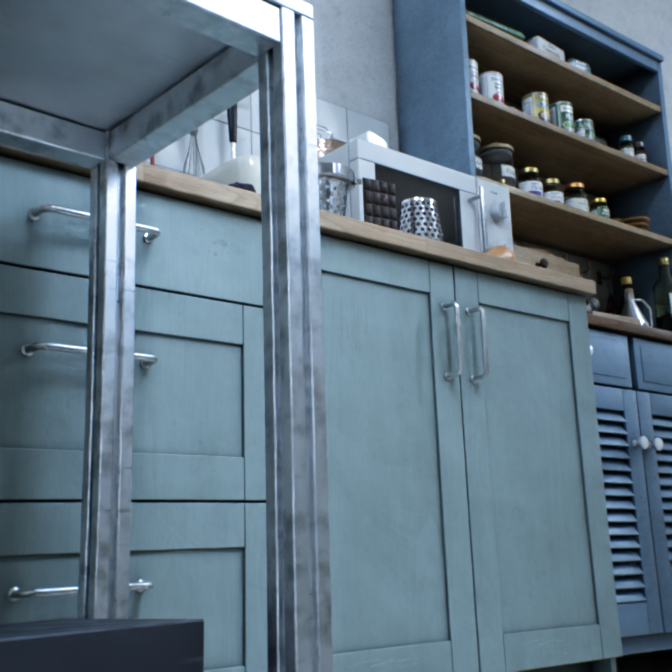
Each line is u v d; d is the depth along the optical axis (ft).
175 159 6.967
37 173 4.144
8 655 2.272
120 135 3.722
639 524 7.856
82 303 4.155
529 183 8.639
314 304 2.858
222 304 4.630
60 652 2.353
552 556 5.885
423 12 8.544
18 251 4.017
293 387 2.740
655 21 12.202
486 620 5.375
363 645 4.803
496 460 5.729
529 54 8.838
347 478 4.948
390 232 5.401
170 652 2.548
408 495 5.204
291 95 2.964
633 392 8.190
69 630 2.458
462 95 8.034
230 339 4.619
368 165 6.298
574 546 6.043
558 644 5.728
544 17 9.318
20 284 3.994
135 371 4.275
